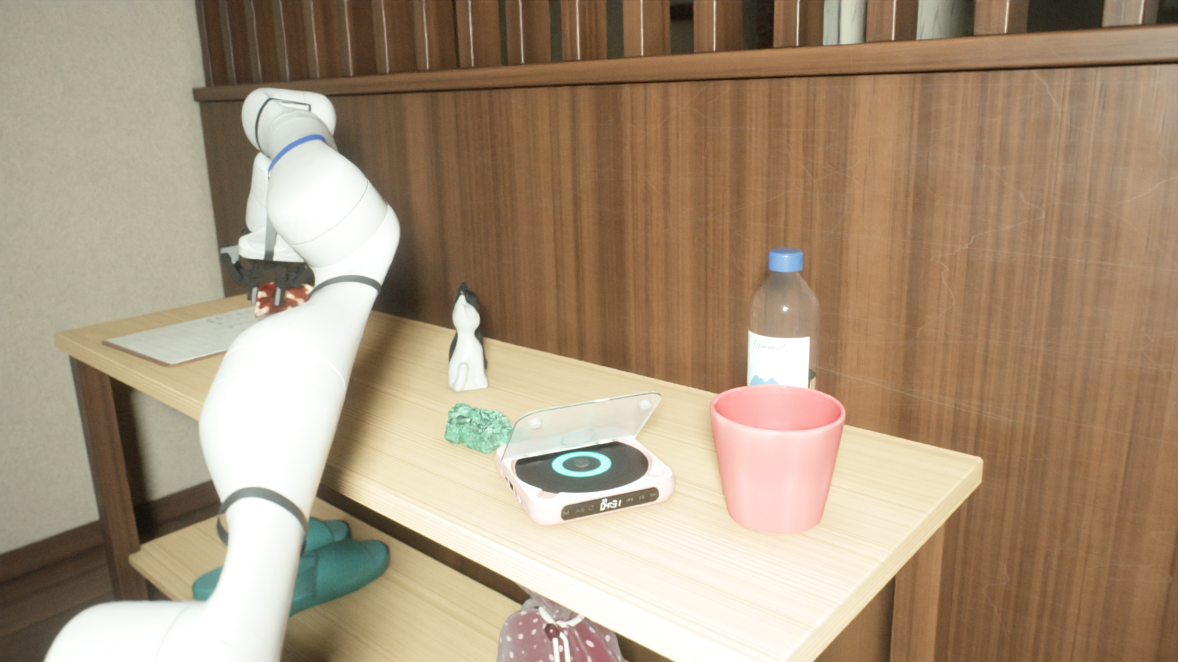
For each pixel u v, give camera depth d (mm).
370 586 1335
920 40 801
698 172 1008
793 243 943
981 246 810
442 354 1181
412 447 868
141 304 1797
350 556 1326
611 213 1110
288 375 584
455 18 2305
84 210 1689
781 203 943
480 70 1204
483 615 1252
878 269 884
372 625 1235
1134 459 759
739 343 1018
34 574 1696
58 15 1608
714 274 1022
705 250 1024
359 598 1304
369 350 1210
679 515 712
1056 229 764
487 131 1236
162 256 1815
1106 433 770
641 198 1073
